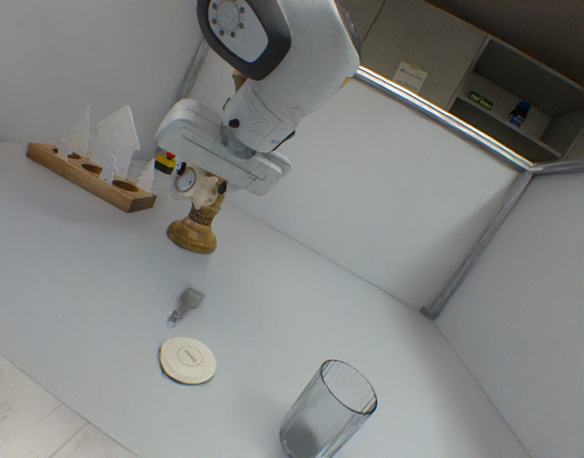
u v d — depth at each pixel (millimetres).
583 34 933
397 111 925
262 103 293
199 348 318
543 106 1287
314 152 1008
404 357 596
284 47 244
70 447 163
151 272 419
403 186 974
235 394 293
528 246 736
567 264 587
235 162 398
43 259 317
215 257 589
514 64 1145
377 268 1052
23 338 221
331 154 999
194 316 380
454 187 940
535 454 448
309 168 1024
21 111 554
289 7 229
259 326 439
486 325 744
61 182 524
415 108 912
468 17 1181
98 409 206
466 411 501
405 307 999
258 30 232
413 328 819
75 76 626
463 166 920
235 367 331
